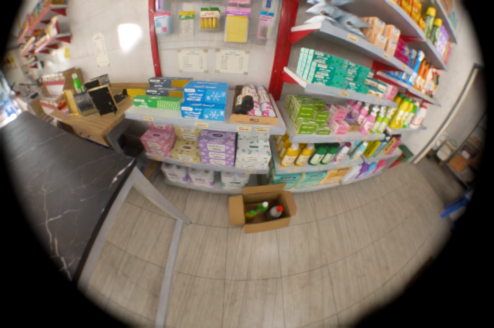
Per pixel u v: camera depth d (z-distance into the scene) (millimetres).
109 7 483
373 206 749
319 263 455
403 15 233
